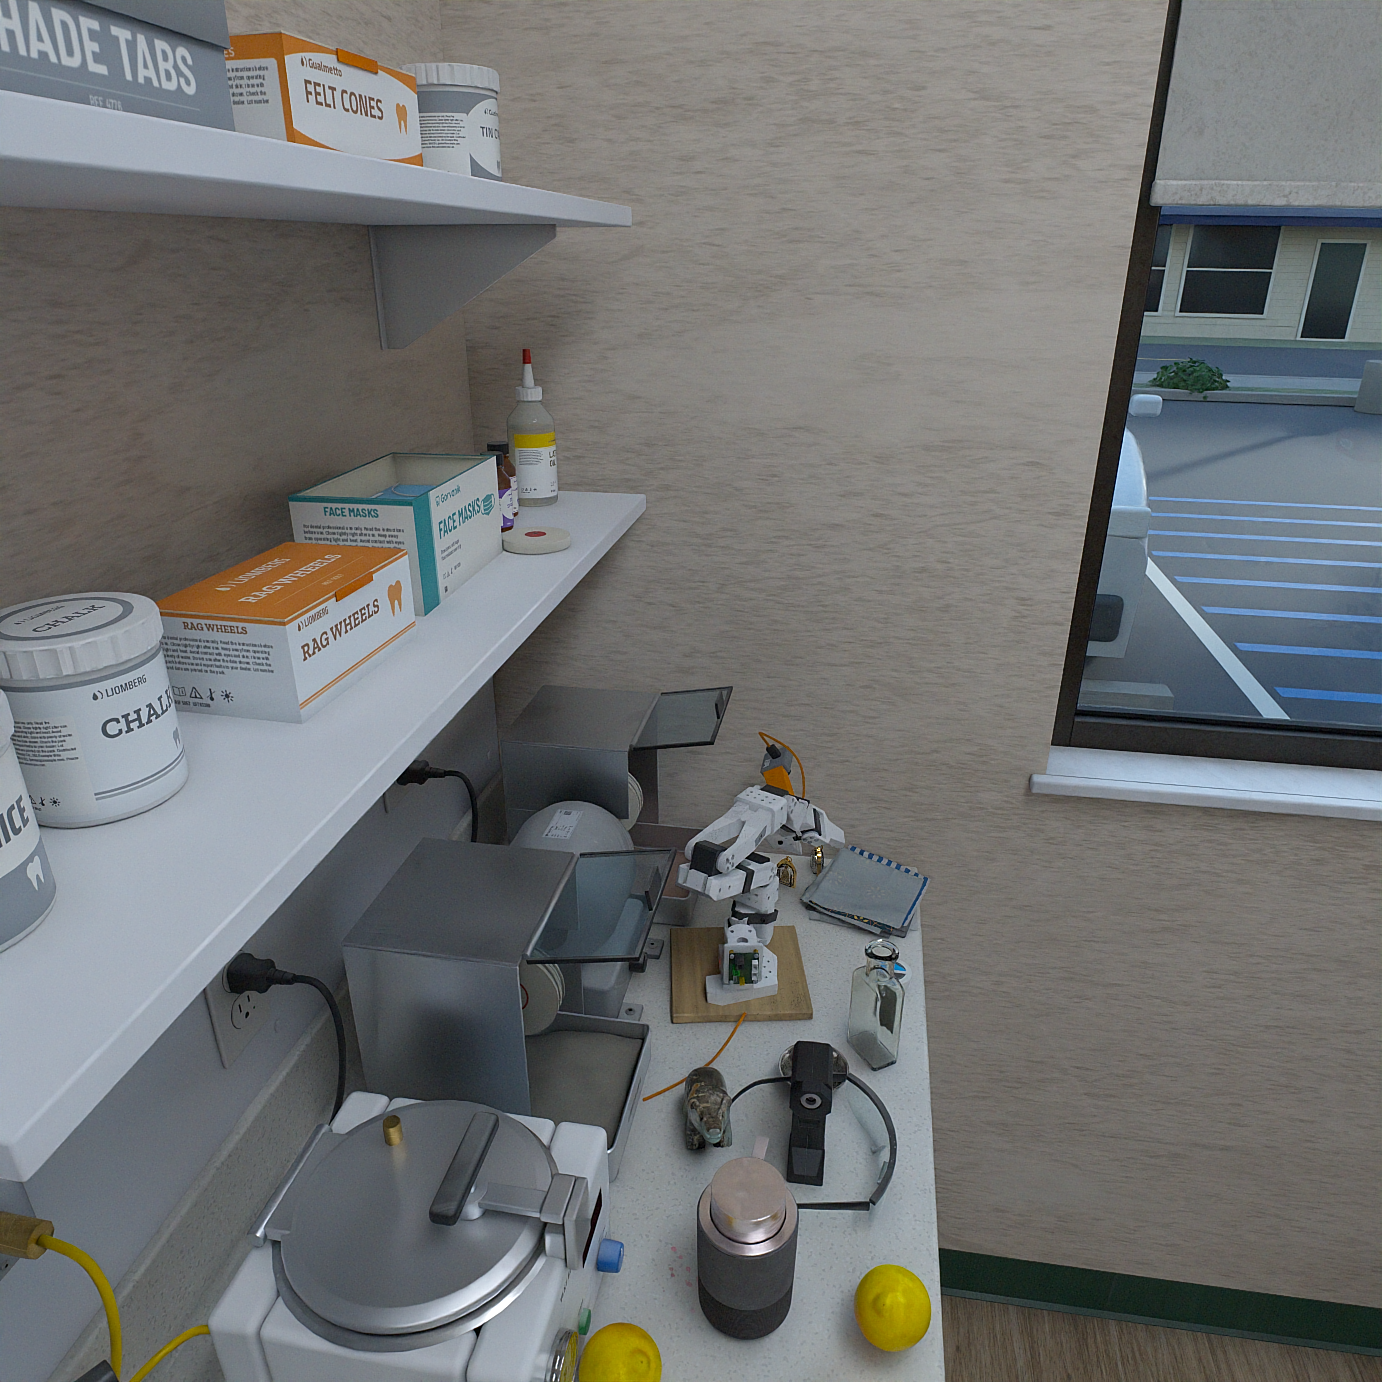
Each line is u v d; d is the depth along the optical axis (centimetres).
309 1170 73.7
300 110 57.3
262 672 61.7
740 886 108.1
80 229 62.7
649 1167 94.0
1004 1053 154.0
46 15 36.9
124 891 46.0
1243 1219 159.5
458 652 74.0
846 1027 111.3
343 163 48.9
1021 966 147.1
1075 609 133.7
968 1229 170.4
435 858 97.2
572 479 129.0
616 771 119.8
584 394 124.3
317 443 92.4
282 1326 64.4
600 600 135.1
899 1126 98.6
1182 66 105.5
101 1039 37.3
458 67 82.7
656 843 143.6
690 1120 94.6
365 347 99.8
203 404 76.0
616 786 120.7
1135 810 134.1
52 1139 34.7
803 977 117.1
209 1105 81.7
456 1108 79.2
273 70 55.9
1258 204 108.7
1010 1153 162.0
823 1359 77.4
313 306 89.9
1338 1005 140.8
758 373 119.8
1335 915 135.3
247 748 59.5
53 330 61.3
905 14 102.8
